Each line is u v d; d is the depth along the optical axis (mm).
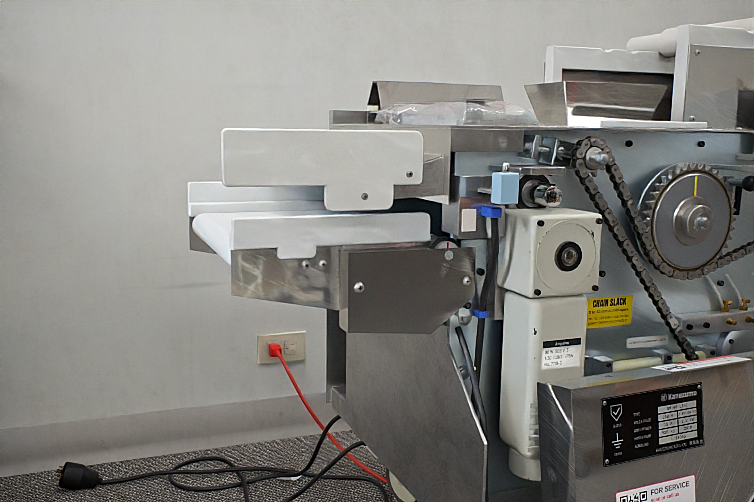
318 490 1573
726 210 1029
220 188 1167
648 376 875
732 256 1043
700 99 1045
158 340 1698
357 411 1276
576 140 976
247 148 797
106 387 1673
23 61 1519
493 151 894
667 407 881
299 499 1534
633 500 860
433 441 1001
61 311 1615
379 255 879
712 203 1019
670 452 883
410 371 1061
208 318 1731
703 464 905
